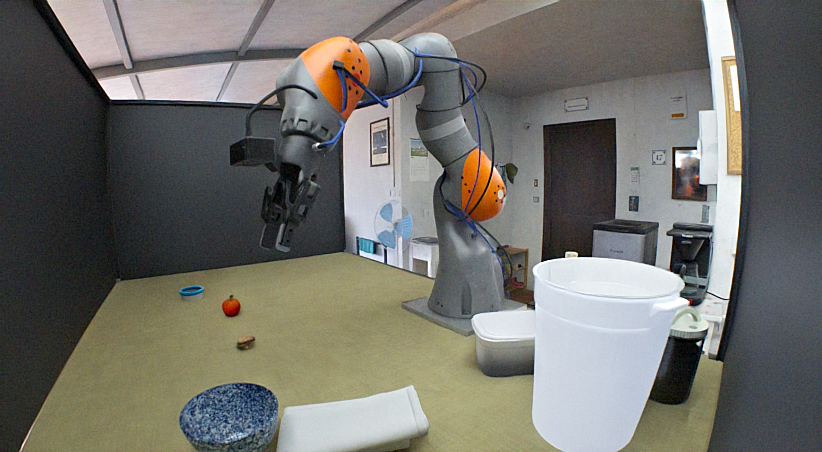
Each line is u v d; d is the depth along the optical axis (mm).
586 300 367
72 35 1197
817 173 104
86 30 1222
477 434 481
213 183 1538
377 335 876
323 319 982
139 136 1282
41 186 537
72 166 754
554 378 418
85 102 849
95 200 1007
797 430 76
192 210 1482
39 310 475
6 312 349
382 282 1386
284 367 691
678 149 2516
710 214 1475
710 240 1058
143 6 1266
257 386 473
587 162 3320
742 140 514
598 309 358
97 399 466
